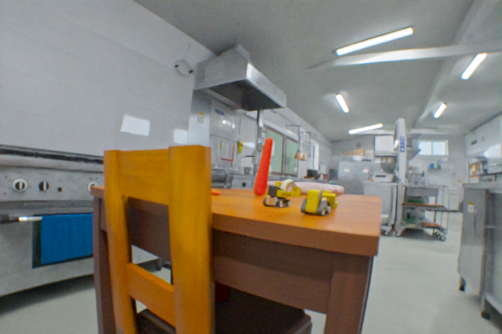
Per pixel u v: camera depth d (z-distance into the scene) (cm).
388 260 229.0
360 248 23.4
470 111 544.2
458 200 739.2
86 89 181.9
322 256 26.8
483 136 586.5
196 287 30.9
